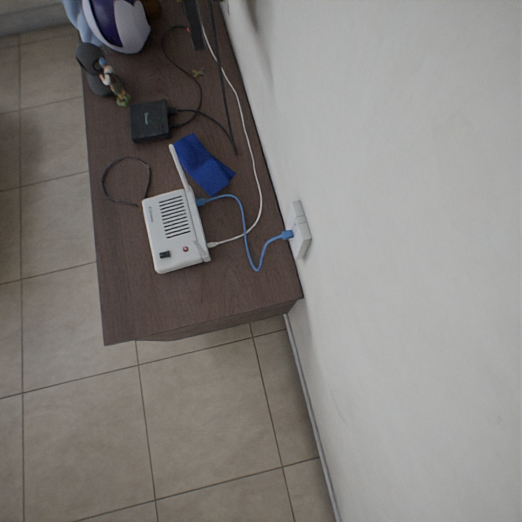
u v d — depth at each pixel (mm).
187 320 643
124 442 1072
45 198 1361
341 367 471
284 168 553
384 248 238
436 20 135
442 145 150
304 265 580
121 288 667
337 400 560
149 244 695
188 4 429
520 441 144
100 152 770
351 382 432
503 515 168
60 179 1387
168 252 643
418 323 213
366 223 261
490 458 168
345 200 297
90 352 1164
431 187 166
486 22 113
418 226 186
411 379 243
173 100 810
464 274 156
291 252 698
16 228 1323
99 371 1143
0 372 1153
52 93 1533
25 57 1610
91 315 1204
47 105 1512
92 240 1296
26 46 1632
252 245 686
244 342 1157
